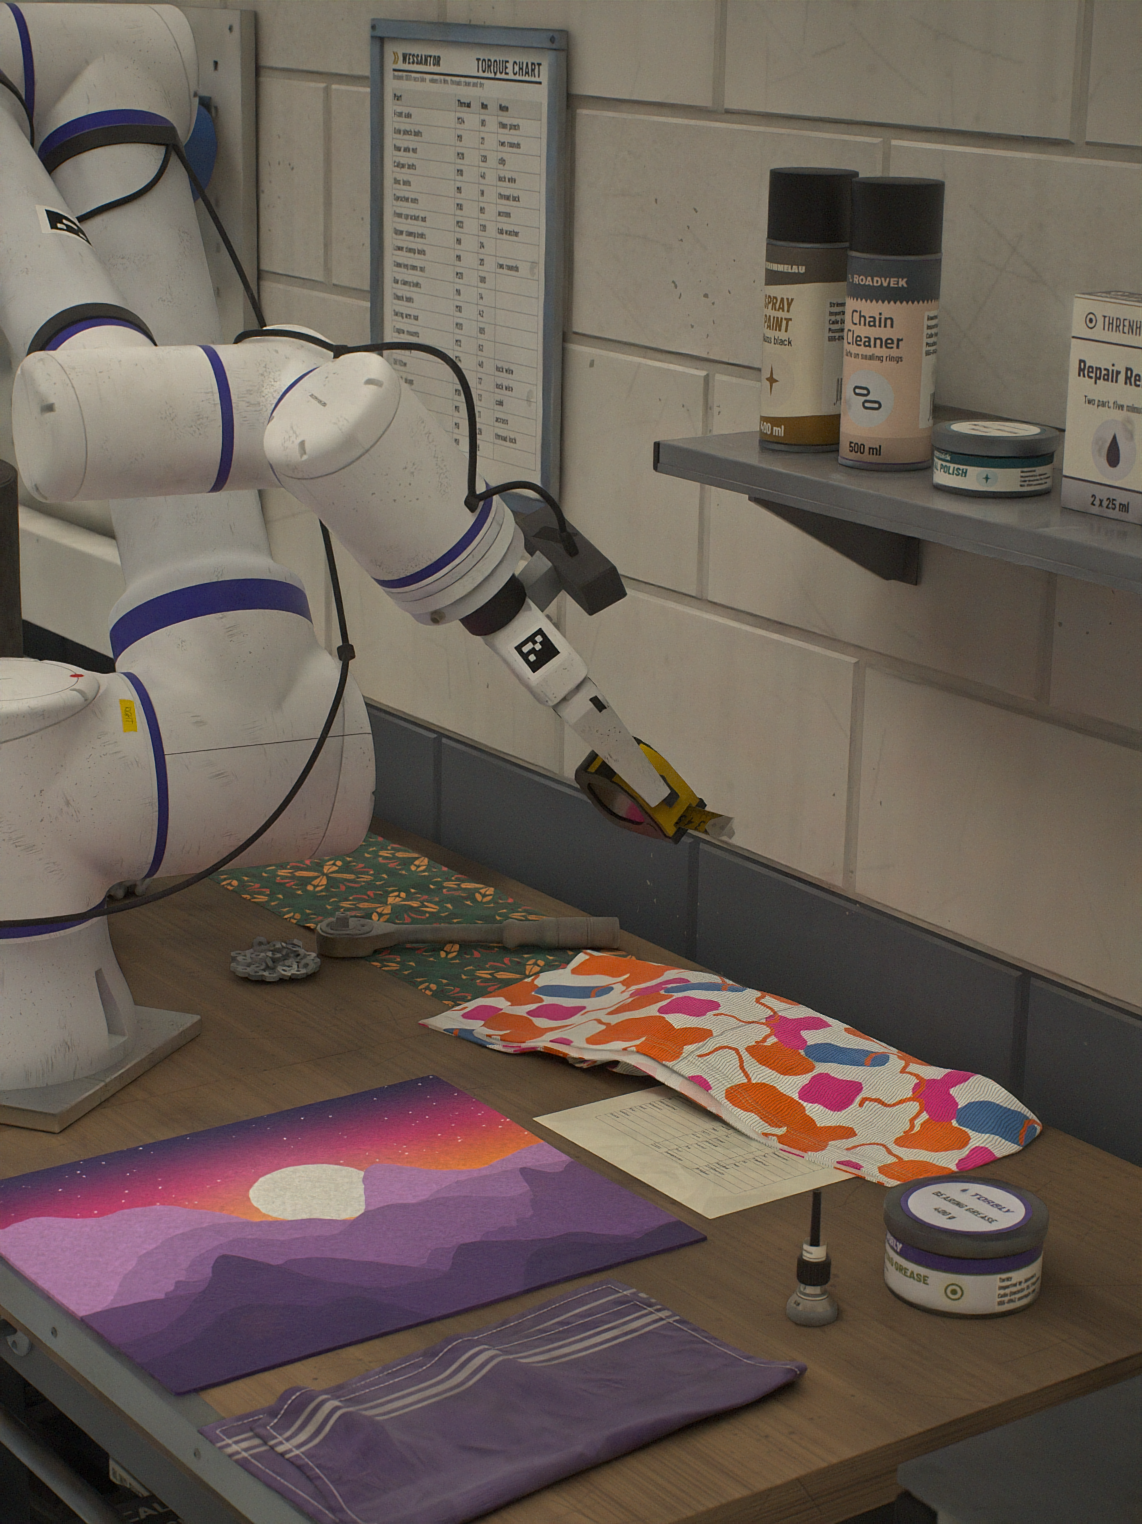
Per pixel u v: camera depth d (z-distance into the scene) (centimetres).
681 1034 221.7
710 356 240.4
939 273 205.0
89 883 218.6
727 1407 172.6
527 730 269.9
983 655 219.1
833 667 233.4
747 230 234.3
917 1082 217.6
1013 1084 223.4
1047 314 208.7
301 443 188.0
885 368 204.8
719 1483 166.0
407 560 192.5
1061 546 185.0
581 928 251.2
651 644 252.5
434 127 266.6
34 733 211.7
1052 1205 203.6
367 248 280.5
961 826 223.8
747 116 232.8
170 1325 182.7
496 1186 203.8
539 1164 207.7
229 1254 192.7
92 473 193.4
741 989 229.4
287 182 290.6
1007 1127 212.9
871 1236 198.1
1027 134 207.7
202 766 218.3
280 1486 164.4
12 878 213.8
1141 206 200.1
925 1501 153.5
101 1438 196.3
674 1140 213.1
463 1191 203.0
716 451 213.3
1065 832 214.7
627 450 251.4
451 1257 192.9
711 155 236.6
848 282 205.7
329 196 285.2
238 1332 182.0
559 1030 229.6
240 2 293.1
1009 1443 156.4
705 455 213.0
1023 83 207.3
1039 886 217.7
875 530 221.1
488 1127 214.1
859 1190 205.4
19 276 206.9
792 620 236.7
